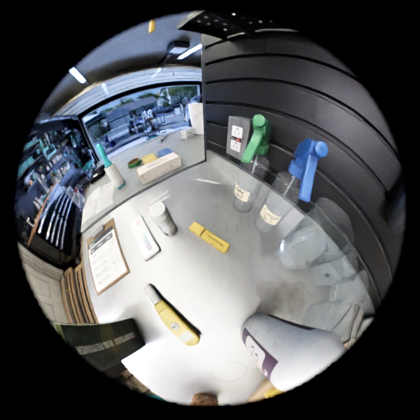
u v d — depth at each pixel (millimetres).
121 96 1962
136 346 74
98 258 203
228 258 232
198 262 227
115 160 639
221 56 122
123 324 98
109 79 595
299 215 243
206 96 270
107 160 313
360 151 59
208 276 209
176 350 100
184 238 262
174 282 199
